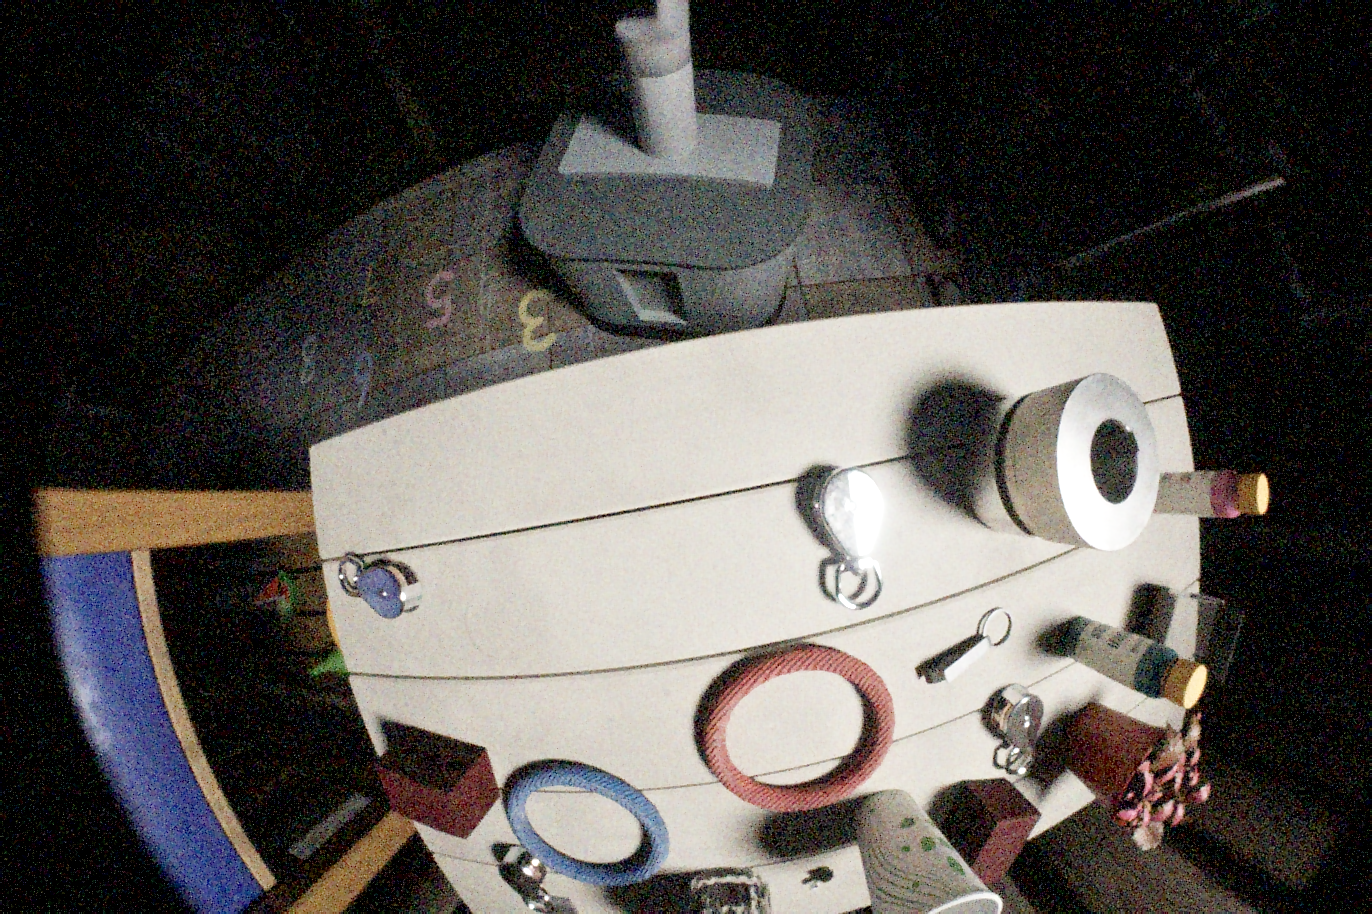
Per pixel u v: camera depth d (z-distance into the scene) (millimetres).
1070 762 201
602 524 221
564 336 750
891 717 204
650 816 194
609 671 218
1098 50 409
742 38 837
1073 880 177
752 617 221
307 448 705
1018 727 200
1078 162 869
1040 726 222
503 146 778
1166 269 857
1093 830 221
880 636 222
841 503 206
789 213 472
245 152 380
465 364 738
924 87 843
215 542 145
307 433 708
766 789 203
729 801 211
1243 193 167
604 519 223
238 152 359
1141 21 885
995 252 810
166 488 635
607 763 209
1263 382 503
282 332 720
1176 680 126
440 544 234
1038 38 485
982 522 230
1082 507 145
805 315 773
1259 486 128
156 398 651
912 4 512
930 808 214
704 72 490
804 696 218
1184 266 868
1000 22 786
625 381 227
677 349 230
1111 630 191
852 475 207
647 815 194
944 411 234
